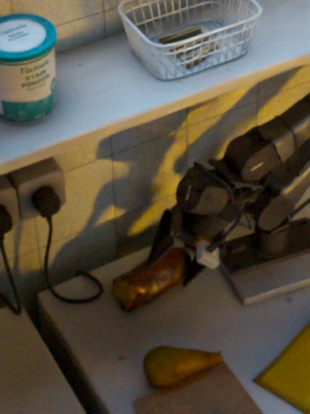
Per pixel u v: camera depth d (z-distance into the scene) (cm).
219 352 181.2
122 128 161.8
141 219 204.4
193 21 181.8
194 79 168.8
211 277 195.3
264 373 177.9
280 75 204.7
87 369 178.8
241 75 169.9
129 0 172.7
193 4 184.4
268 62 172.6
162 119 194.1
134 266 197.3
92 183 192.9
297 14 183.8
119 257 206.5
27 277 196.1
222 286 193.6
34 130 158.5
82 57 173.2
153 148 196.6
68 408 172.7
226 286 193.7
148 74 169.7
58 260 198.2
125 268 196.9
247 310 189.3
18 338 183.8
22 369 178.7
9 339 183.6
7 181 178.9
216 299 191.2
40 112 159.2
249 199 184.5
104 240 201.9
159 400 173.6
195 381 176.6
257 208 188.9
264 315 188.4
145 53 168.1
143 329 185.7
